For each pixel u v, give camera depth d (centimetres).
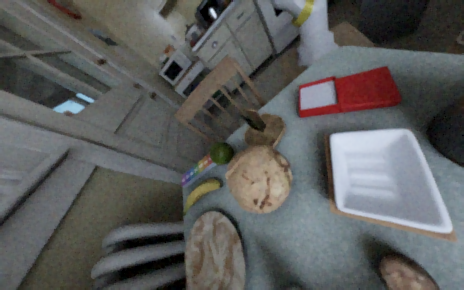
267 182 15.7
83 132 50.2
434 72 15.9
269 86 152.8
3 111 34.4
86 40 89.7
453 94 13.9
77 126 49.6
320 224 17.1
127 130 70.7
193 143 124.2
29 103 40.9
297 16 42.2
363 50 24.4
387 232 12.9
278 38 151.3
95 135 53.6
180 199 68.2
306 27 43.8
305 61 56.3
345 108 20.8
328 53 30.2
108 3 120.2
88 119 55.4
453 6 67.0
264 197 15.6
